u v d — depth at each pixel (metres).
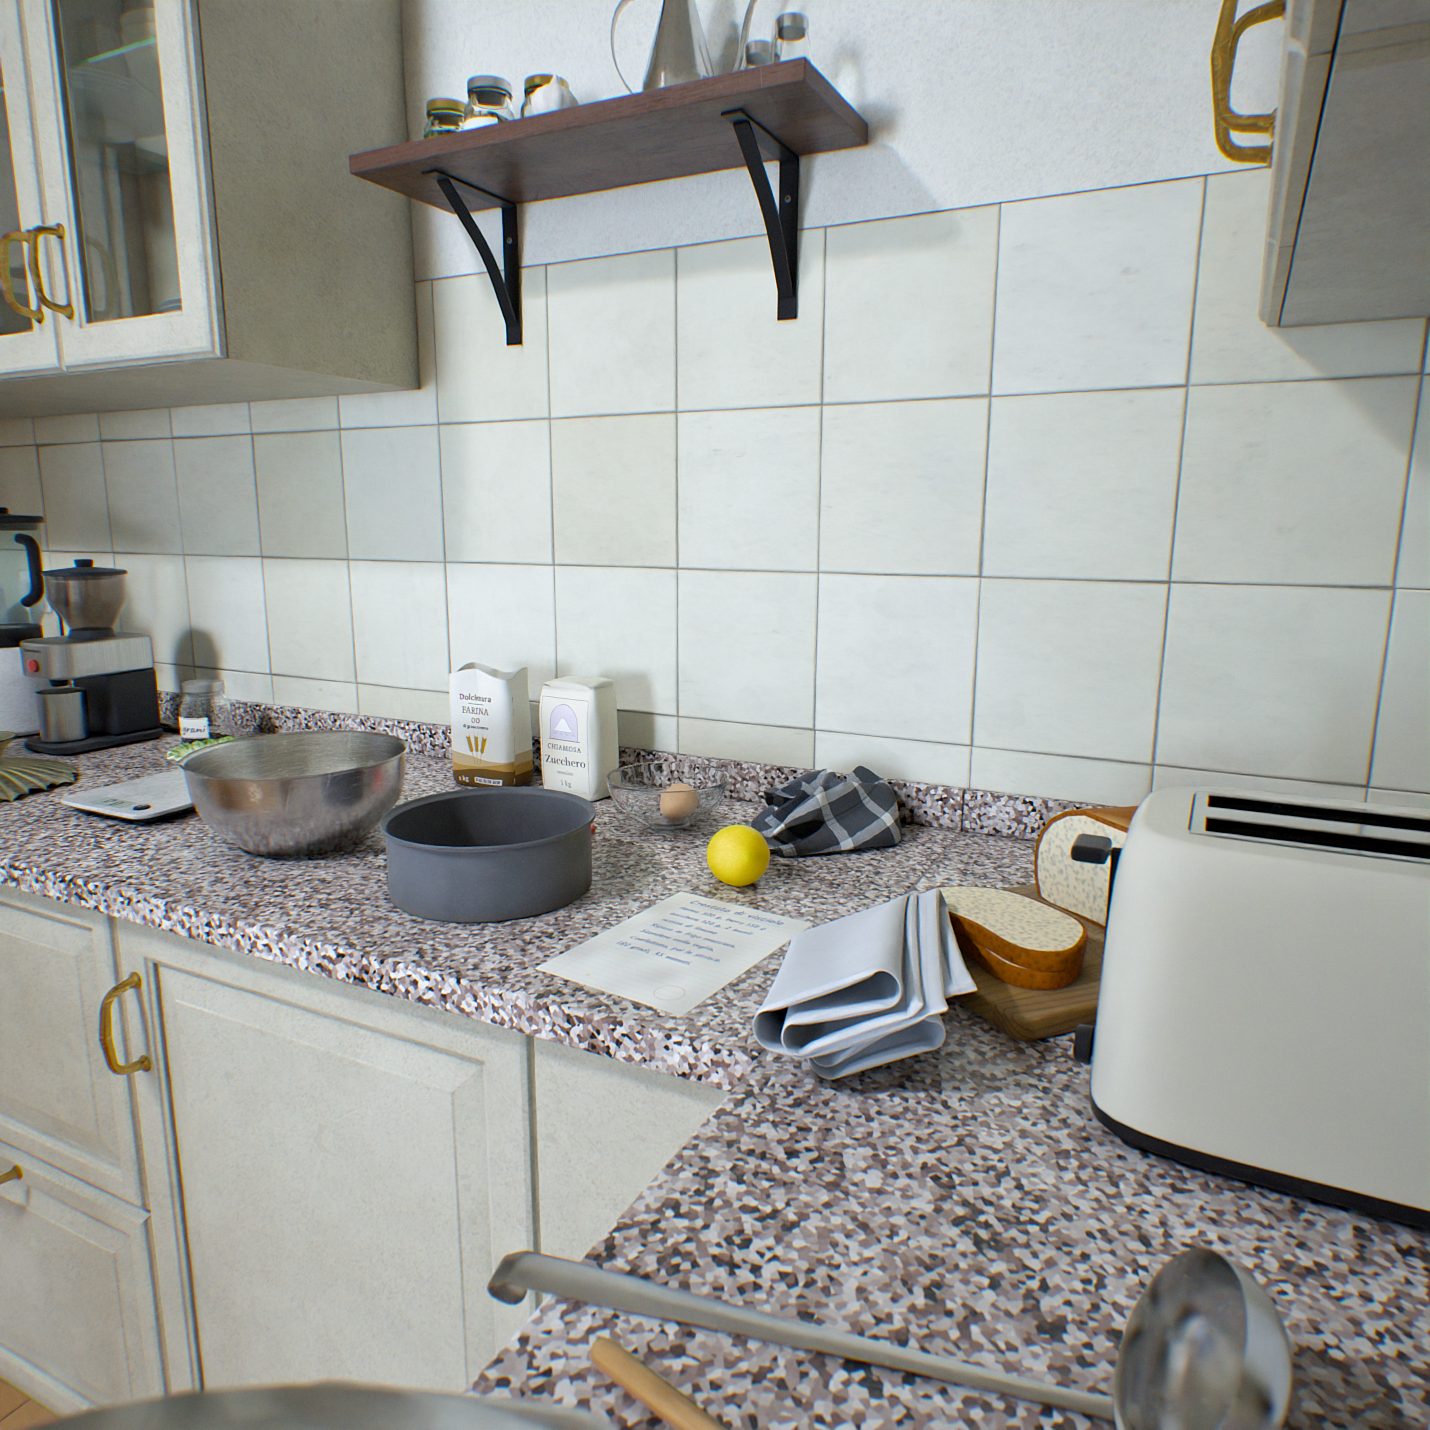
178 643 1.832
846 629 1.246
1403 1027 0.510
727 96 1.006
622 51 1.250
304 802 1.050
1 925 1.177
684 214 1.250
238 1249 1.065
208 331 1.182
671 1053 0.726
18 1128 1.237
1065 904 0.911
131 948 1.056
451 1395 0.200
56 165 1.251
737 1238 0.520
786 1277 0.493
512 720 1.357
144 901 0.988
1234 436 1.022
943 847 1.144
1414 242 0.684
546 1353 0.448
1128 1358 0.431
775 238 1.162
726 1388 0.430
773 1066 0.684
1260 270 0.988
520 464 1.425
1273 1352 0.366
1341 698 1.019
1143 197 1.023
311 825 1.064
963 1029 0.735
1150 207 1.022
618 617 1.393
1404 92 0.445
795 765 1.309
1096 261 1.052
